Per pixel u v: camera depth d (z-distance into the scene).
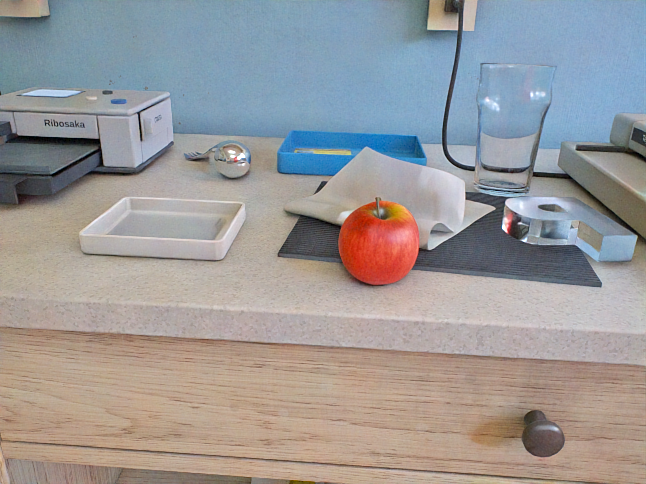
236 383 0.468
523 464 0.479
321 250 0.518
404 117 0.956
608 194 0.646
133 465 0.509
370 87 0.941
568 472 0.479
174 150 0.872
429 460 0.485
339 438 0.482
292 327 0.427
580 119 0.937
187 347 0.458
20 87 0.981
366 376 0.457
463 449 0.478
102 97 0.780
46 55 0.957
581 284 0.474
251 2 0.904
